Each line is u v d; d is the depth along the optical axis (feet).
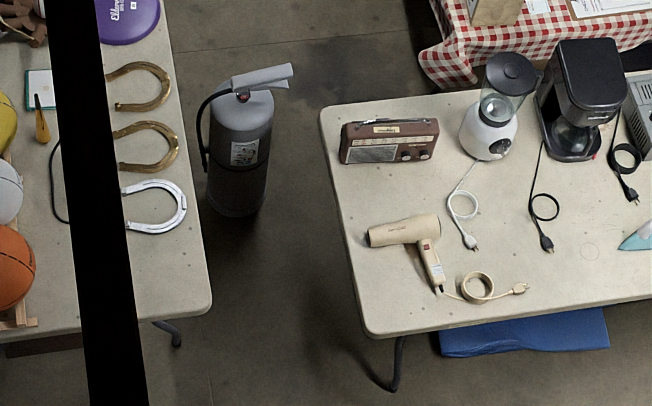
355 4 16.773
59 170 12.422
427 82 16.351
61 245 12.065
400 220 12.632
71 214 3.028
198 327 14.450
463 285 12.276
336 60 16.333
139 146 12.651
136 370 2.870
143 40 13.224
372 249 12.448
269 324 14.572
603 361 14.873
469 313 12.263
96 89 3.190
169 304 11.928
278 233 15.112
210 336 14.418
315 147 15.709
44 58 12.979
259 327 14.540
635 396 14.721
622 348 14.979
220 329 14.471
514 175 13.030
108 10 13.239
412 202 12.741
